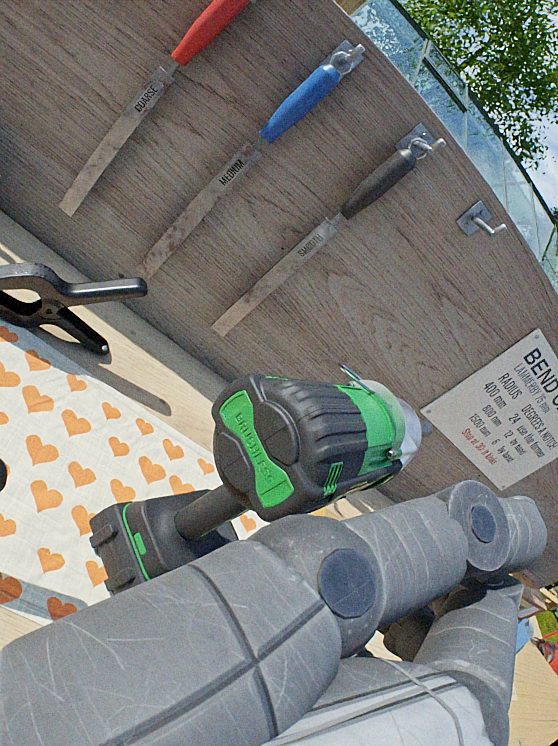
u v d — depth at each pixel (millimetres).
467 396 639
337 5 357
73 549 321
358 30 370
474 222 474
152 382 523
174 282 551
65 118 429
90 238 517
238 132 440
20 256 476
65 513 336
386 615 69
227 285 551
